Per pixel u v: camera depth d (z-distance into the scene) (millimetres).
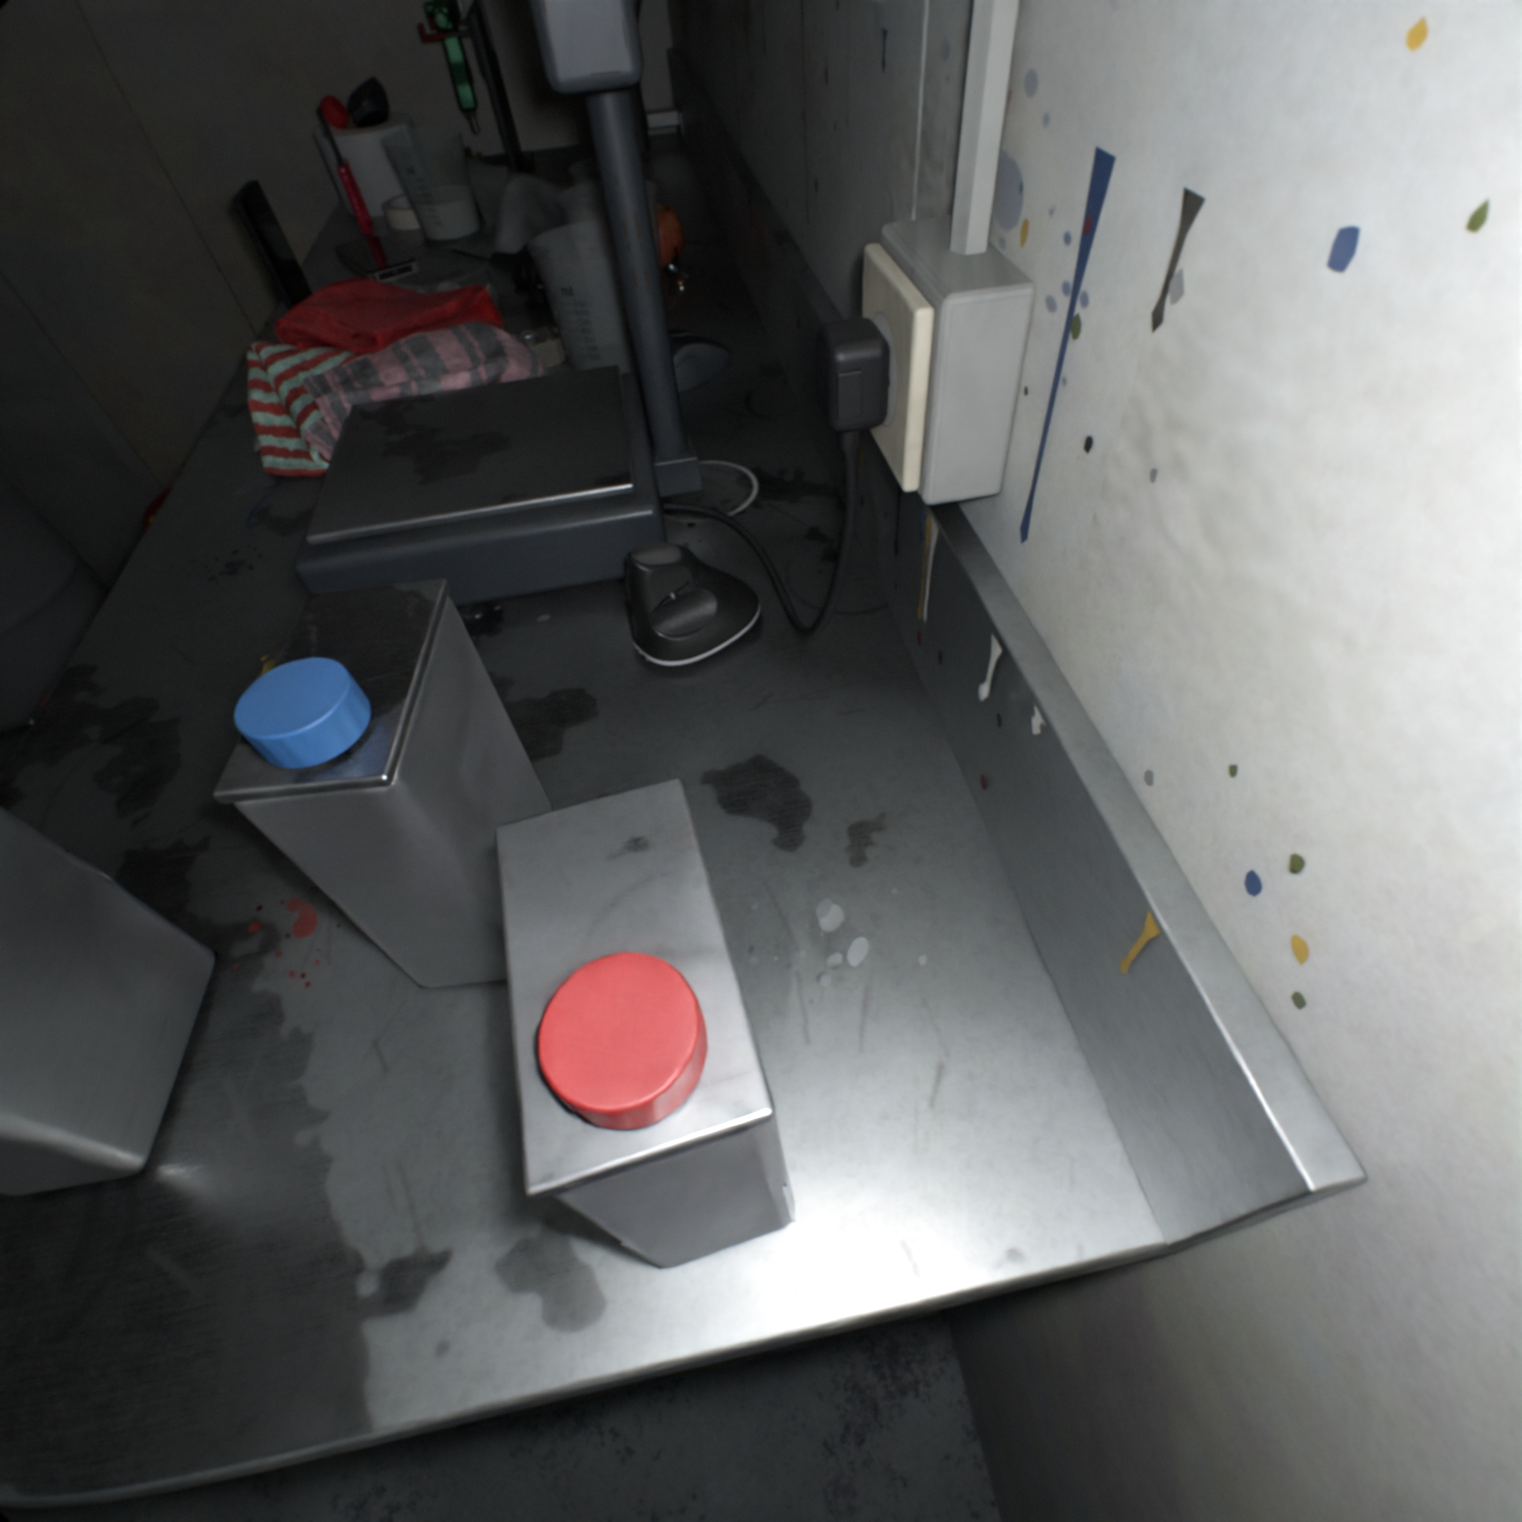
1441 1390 205
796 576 593
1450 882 176
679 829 242
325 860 298
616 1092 174
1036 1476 679
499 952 368
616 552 561
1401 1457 225
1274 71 183
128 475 1916
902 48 398
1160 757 284
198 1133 359
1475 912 171
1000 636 364
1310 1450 269
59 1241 334
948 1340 1003
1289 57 178
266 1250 327
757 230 811
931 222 357
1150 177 232
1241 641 230
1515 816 159
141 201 1487
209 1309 315
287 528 684
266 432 741
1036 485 342
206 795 491
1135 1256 307
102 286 1576
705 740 493
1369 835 196
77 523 1982
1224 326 213
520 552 547
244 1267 323
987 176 308
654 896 227
